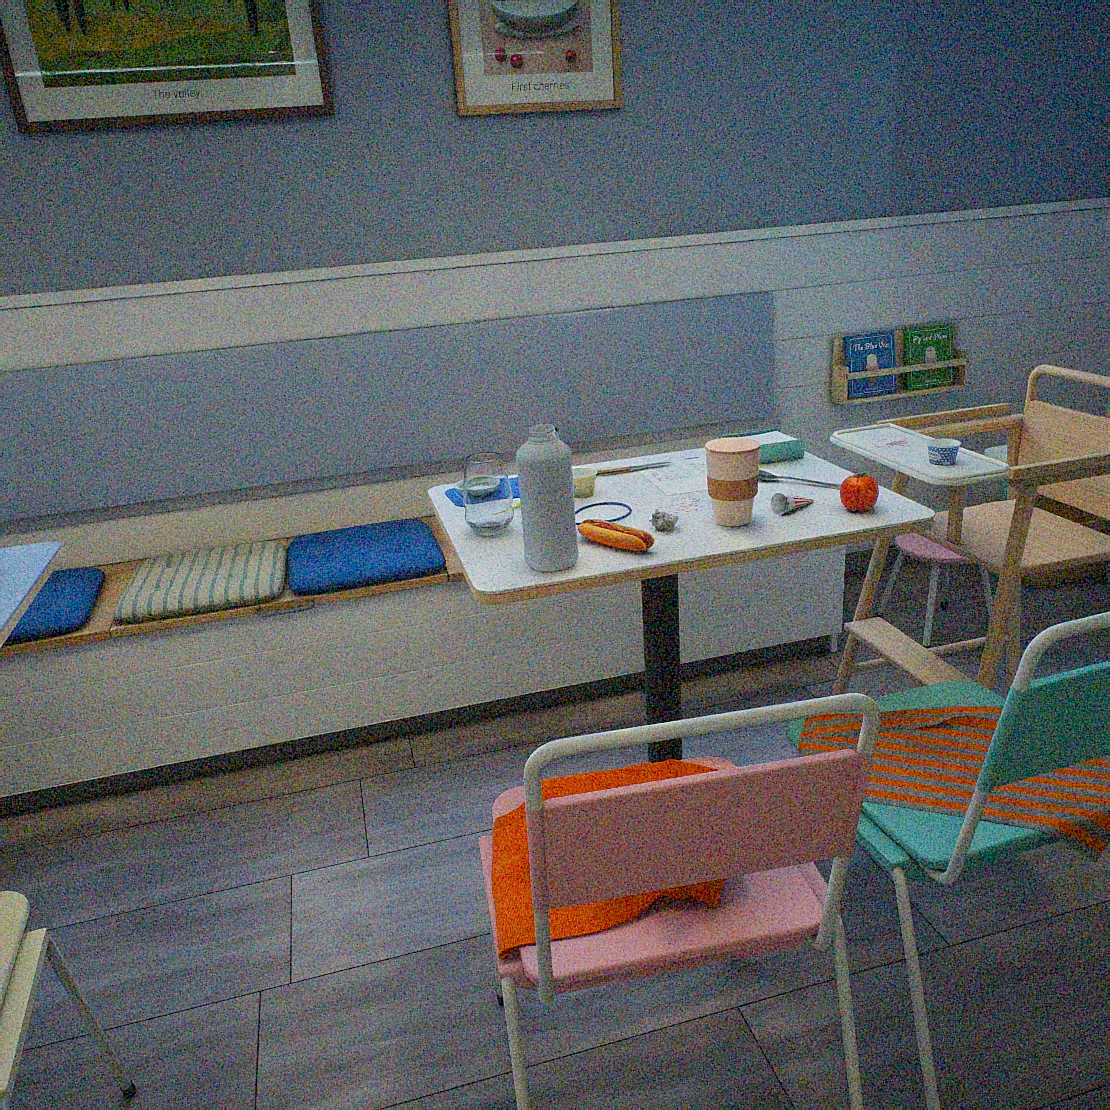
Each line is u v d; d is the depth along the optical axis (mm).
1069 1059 1410
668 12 2420
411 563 2236
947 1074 1401
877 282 2831
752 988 1577
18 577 1584
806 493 1698
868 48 2587
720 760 1409
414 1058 1496
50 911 1884
